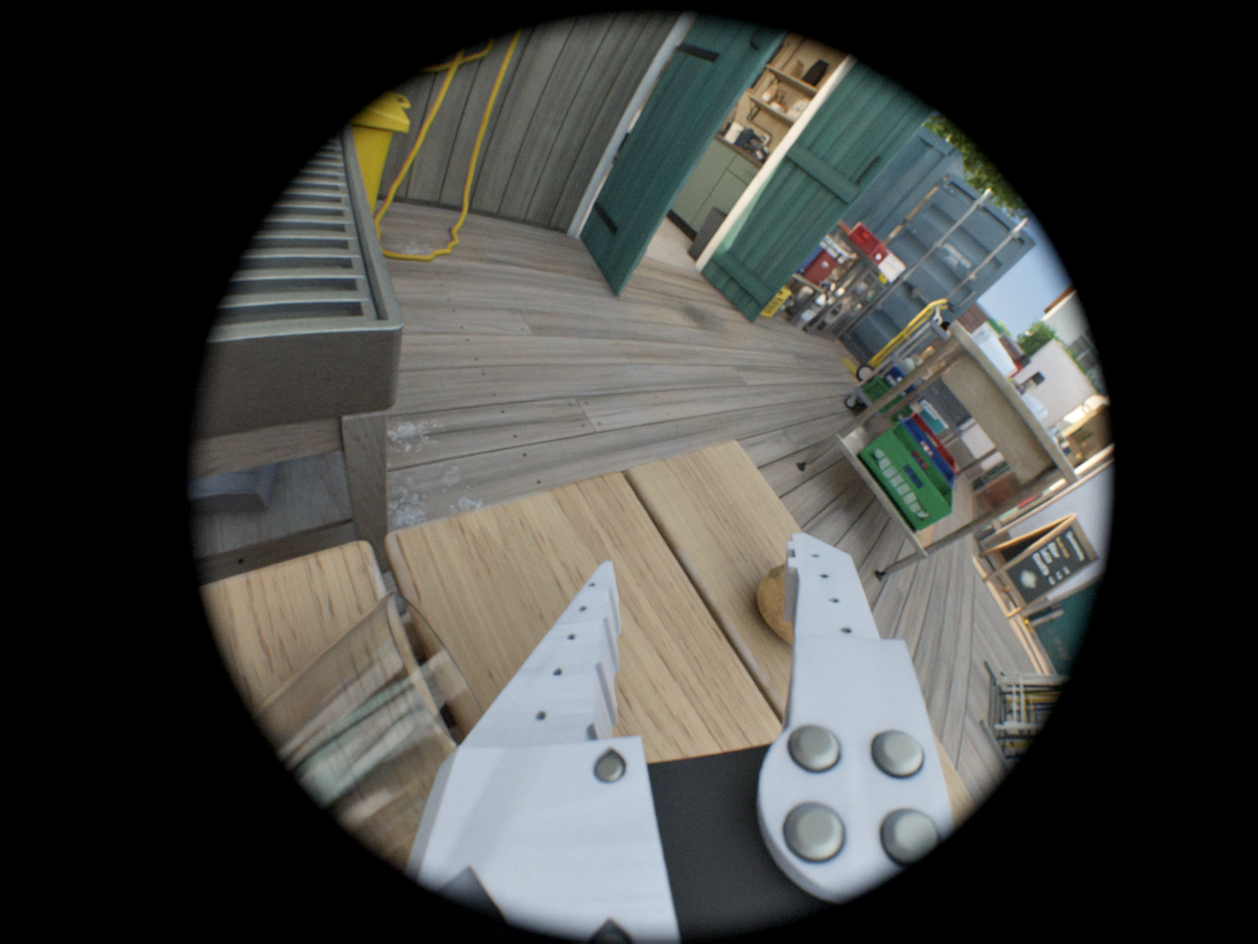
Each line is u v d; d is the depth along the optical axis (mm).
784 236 2251
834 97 1729
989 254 2976
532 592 134
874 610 1361
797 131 1973
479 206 1472
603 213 1706
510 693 62
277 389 235
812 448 1904
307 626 89
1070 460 3700
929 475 1609
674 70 1255
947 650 1527
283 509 439
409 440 768
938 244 3256
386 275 291
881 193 3561
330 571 101
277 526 423
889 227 3594
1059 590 2400
